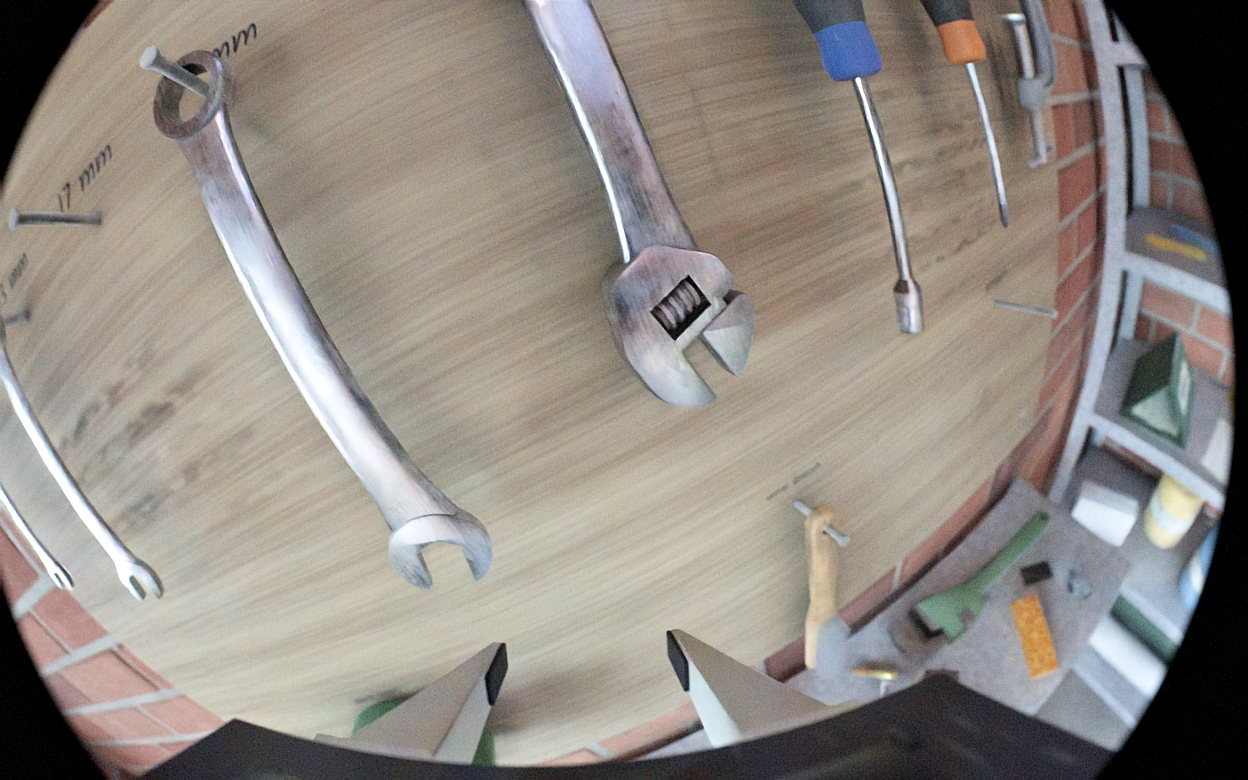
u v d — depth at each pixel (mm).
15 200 68
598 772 51
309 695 235
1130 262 354
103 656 191
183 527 164
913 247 235
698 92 165
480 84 141
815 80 175
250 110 115
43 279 92
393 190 148
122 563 122
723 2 149
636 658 310
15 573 131
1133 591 423
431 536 162
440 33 128
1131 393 466
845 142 193
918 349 272
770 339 226
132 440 139
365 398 140
